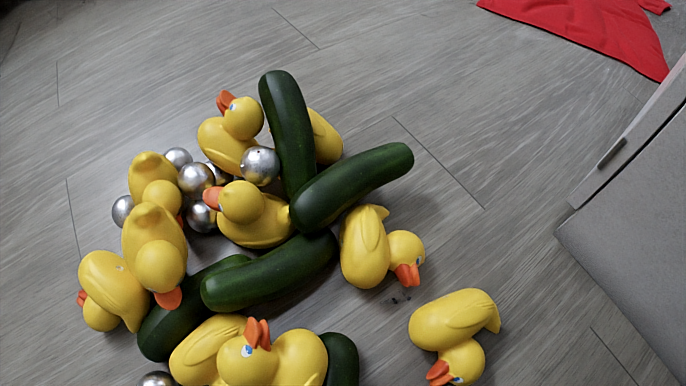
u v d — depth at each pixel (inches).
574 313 12.84
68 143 18.52
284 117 13.86
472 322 10.78
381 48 22.67
